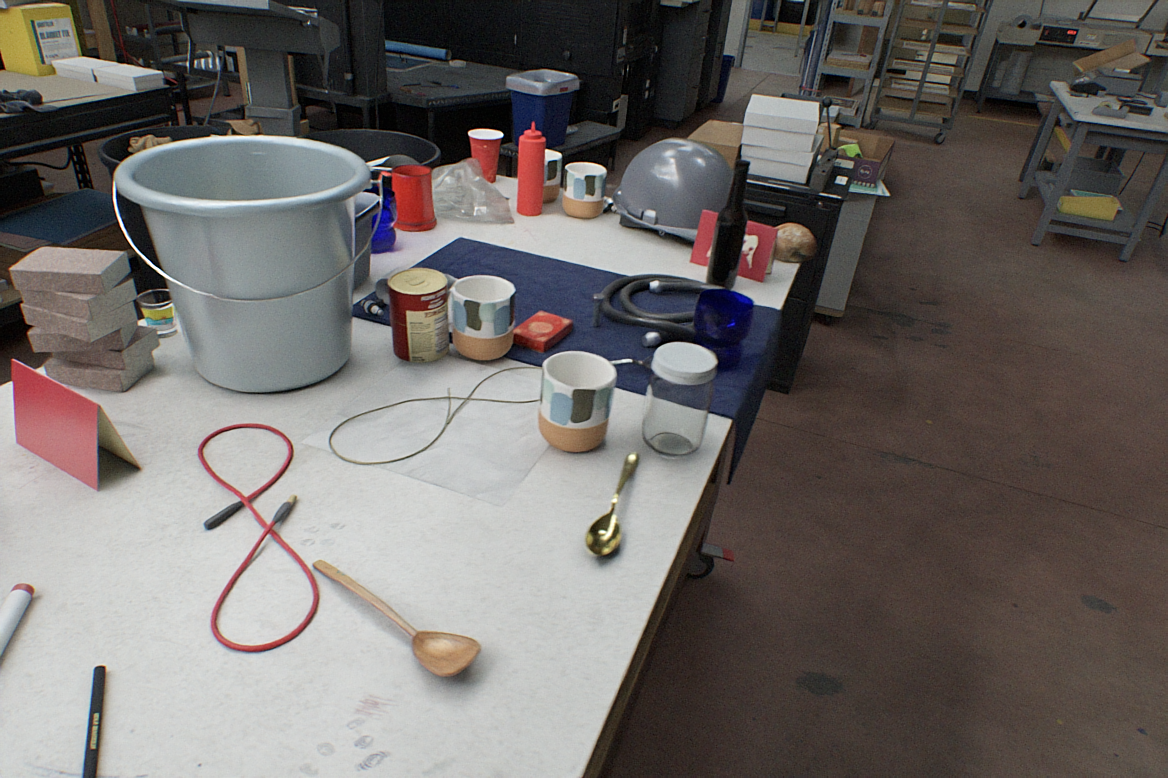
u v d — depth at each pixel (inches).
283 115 130.32
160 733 24.31
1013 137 283.80
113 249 118.24
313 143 42.26
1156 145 169.46
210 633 27.59
